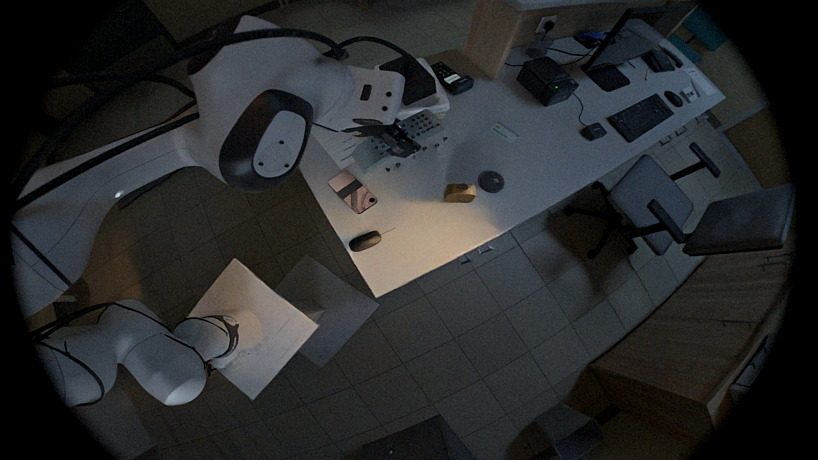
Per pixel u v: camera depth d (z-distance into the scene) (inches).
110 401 40.75
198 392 14.24
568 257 57.88
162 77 5.61
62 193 5.22
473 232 29.53
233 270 29.25
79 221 5.74
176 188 62.21
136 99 71.88
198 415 47.44
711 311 37.51
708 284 45.39
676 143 67.32
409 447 40.29
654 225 35.67
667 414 30.26
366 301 55.05
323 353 52.13
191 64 6.56
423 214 30.03
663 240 40.53
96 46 55.70
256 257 57.71
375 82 10.47
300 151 9.77
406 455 37.93
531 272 57.07
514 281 56.59
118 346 11.83
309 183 30.96
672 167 64.82
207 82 6.74
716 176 35.68
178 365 13.82
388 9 80.81
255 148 8.14
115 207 60.92
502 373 51.47
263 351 26.93
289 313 28.12
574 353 52.20
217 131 7.75
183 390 13.08
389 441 45.10
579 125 33.56
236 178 8.69
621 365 42.68
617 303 54.92
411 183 30.96
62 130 3.03
